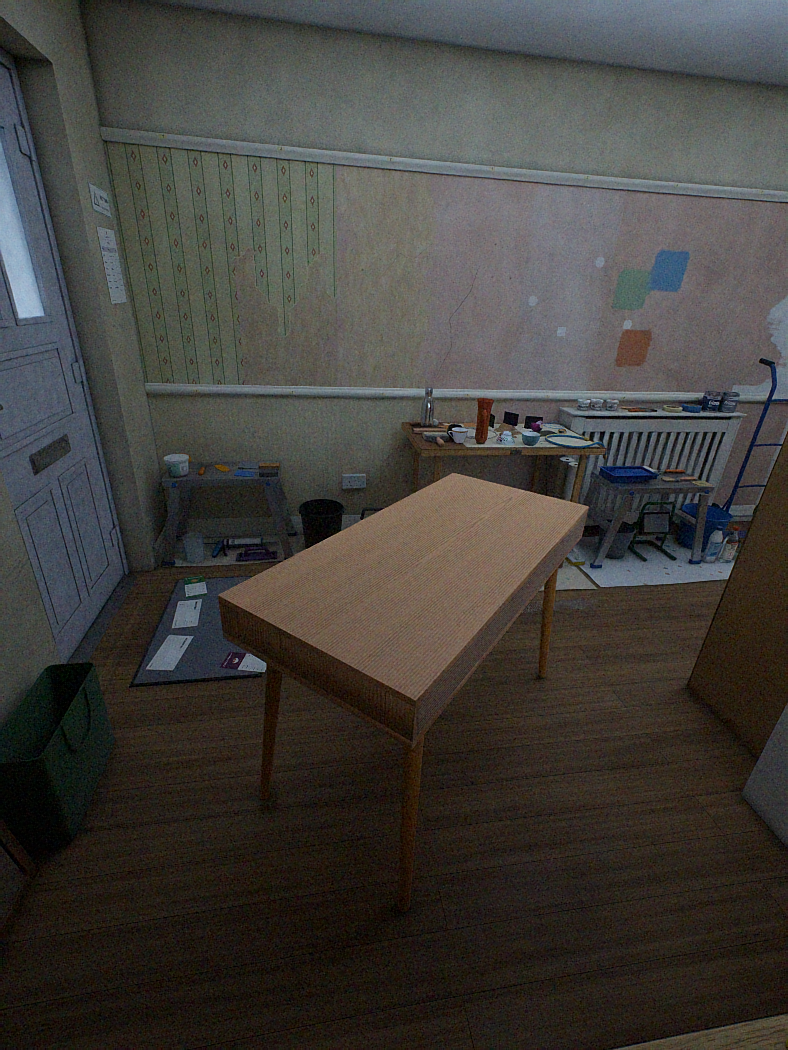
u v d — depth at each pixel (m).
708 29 2.064
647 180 2.605
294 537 3.111
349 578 1.256
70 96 1.911
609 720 1.865
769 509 1.661
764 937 1.251
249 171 2.337
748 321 3.051
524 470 3.246
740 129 2.606
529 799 1.555
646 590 2.731
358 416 2.916
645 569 2.944
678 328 2.999
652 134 2.549
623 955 1.200
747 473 3.541
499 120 2.418
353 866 1.351
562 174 2.529
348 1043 1.039
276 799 1.516
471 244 2.619
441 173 2.457
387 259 2.586
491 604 1.178
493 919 1.253
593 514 3.000
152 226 2.368
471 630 1.082
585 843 1.439
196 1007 1.080
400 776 1.607
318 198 2.425
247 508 3.052
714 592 2.745
